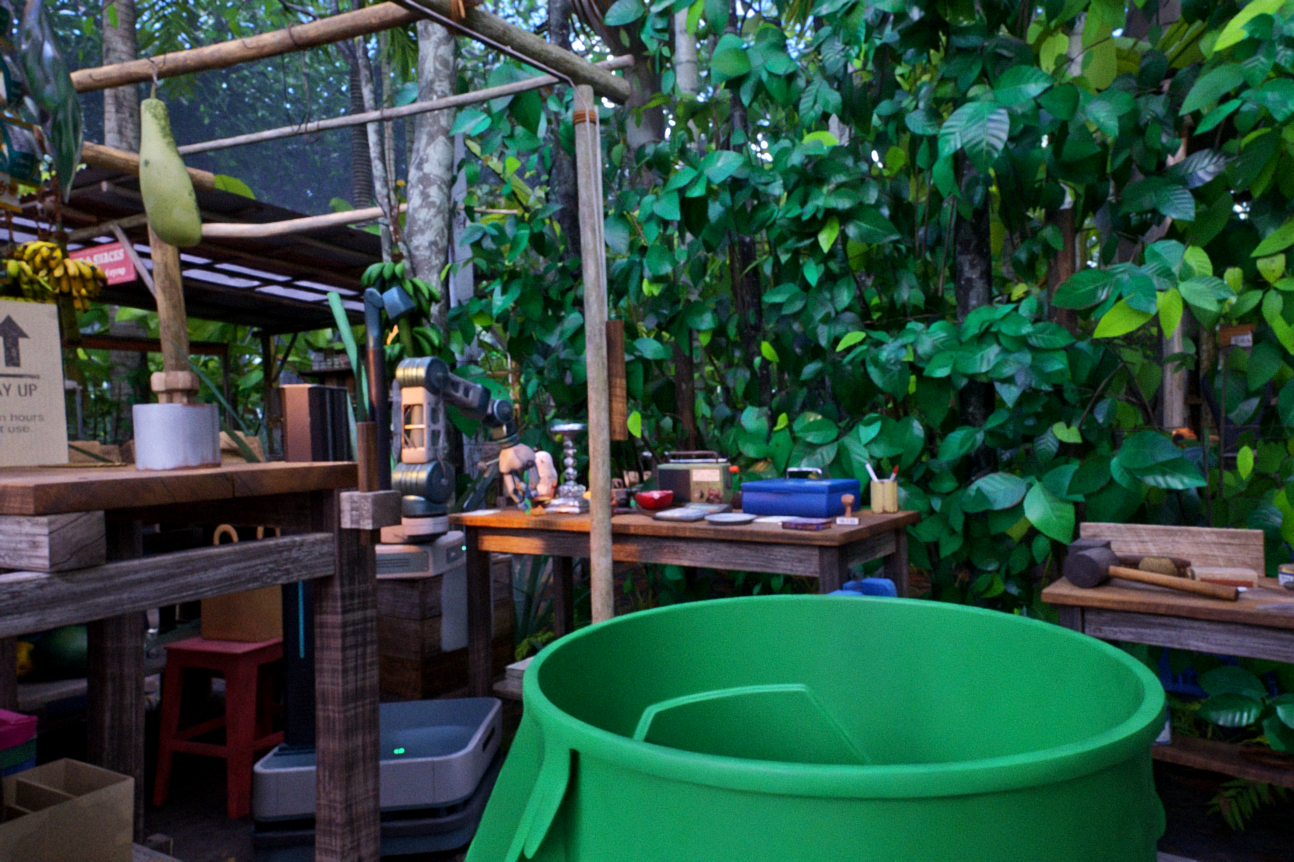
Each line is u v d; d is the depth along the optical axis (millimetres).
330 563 1026
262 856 2153
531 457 2460
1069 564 2080
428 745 2227
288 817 2141
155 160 2416
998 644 1108
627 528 2237
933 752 1179
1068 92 2350
